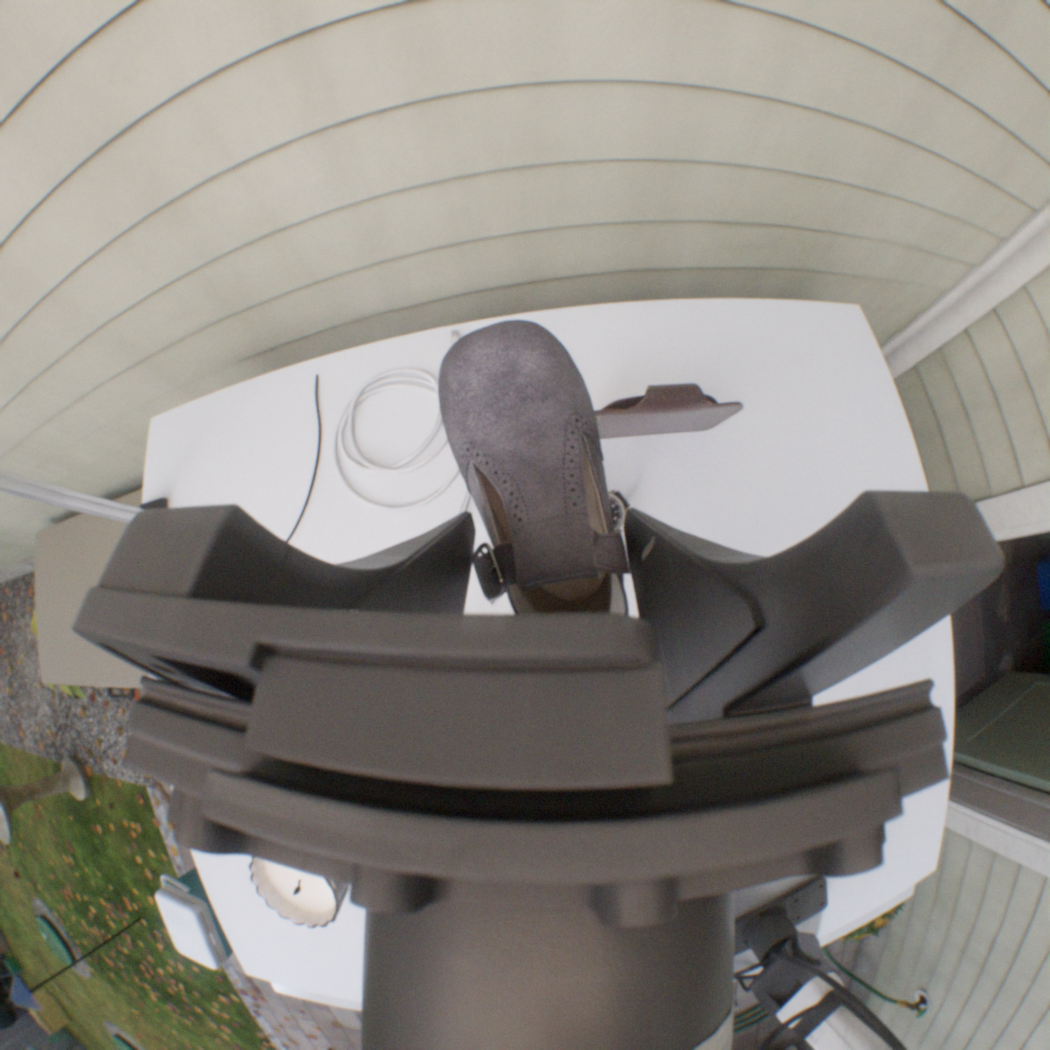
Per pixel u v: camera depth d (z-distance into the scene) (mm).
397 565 82
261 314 544
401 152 347
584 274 616
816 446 454
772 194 439
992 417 631
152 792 1254
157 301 427
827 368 471
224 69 179
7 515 793
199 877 1069
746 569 60
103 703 1333
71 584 865
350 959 364
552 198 454
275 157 303
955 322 659
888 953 750
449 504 463
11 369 360
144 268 360
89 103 126
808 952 231
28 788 898
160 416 513
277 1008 1020
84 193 214
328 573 56
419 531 460
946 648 396
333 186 367
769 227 513
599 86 292
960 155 252
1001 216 329
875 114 253
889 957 733
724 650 66
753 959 326
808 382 469
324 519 468
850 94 238
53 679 815
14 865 1097
